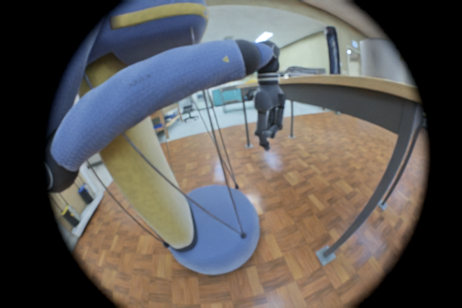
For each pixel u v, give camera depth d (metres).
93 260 0.358
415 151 0.753
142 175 0.275
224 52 0.167
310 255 0.468
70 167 0.087
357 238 0.435
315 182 0.915
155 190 0.316
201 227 0.549
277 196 0.877
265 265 0.482
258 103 0.304
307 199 0.794
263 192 0.936
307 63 3.646
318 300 0.254
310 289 0.316
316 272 0.380
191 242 0.449
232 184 1.067
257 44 0.213
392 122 0.144
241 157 1.435
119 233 0.641
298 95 0.475
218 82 0.205
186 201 0.632
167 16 0.126
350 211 0.601
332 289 0.272
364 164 0.933
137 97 0.126
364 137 1.412
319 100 0.371
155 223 0.328
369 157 1.000
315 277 0.359
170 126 3.813
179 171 1.357
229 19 2.069
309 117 2.536
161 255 0.546
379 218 0.454
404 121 0.110
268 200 0.860
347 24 1.621
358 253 0.361
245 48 0.188
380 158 0.928
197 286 0.404
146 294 0.310
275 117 0.369
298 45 3.595
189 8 0.131
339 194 0.747
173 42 0.201
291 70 0.537
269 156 1.368
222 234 0.508
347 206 0.641
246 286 0.399
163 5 0.104
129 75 0.111
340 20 1.573
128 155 0.236
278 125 0.364
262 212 0.781
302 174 1.029
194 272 0.472
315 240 0.531
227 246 0.454
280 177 1.050
